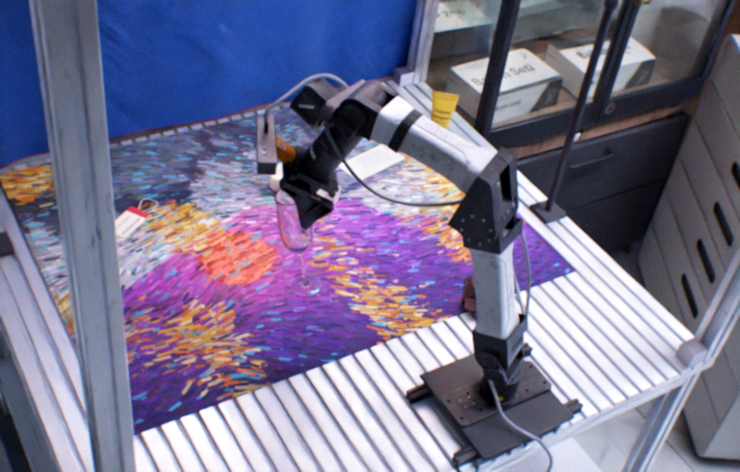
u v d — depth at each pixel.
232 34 2.107
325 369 1.684
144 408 1.578
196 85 2.145
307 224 1.583
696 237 2.682
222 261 1.865
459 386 1.653
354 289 1.844
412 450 1.571
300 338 1.733
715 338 1.752
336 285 1.848
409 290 1.858
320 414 1.608
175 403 1.592
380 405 1.636
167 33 2.028
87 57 0.719
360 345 1.735
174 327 1.721
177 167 2.075
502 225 1.411
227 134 2.187
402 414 1.626
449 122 2.192
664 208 2.942
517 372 1.594
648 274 3.028
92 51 0.718
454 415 1.590
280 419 1.591
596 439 2.574
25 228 1.877
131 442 1.042
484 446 1.561
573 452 2.247
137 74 2.060
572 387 1.713
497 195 1.373
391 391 1.662
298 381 1.657
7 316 1.700
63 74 0.718
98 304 0.898
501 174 1.410
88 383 0.957
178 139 2.153
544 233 2.037
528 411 1.627
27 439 2.115
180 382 1.627
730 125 2.527
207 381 1.635
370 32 2.321
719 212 2.577
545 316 1.845
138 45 2.017
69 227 0.815
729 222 2.481
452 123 2.321
